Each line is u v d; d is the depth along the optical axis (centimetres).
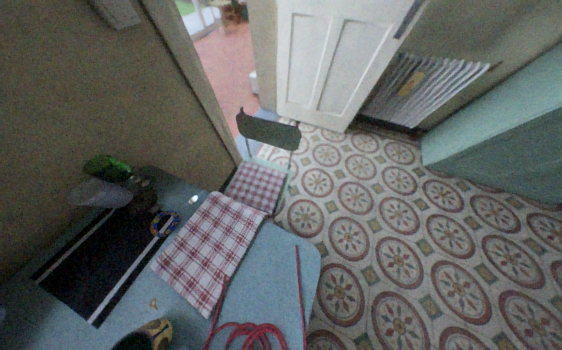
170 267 36.2
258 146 154.3
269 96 166.5
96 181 40.2
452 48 103.2
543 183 109.5
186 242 39.5
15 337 31.6
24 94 30.3
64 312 33.2
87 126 39.1
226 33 322.1
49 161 35.9
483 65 98.1
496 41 94.4
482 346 82.3
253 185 78.3
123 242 40.0
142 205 43.3
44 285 35.6
